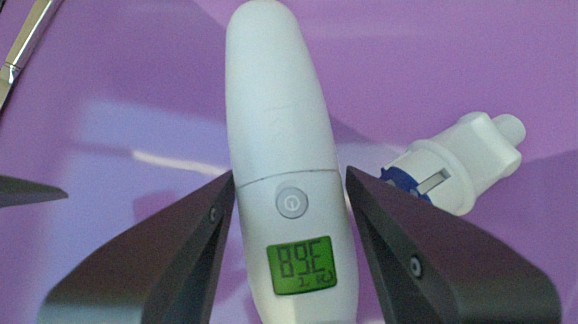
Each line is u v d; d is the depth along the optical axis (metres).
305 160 0.115
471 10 0.206
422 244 0.079
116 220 0.209
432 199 0.149
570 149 0.185
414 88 0.202
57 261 0.209
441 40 0.205
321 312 0.121
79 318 0.063
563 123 0.188
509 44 0.199
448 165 0.153
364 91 0.205
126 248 0.080
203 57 0.222
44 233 0.214
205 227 0.099
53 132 0.226
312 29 0.216
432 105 0.198
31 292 0.208
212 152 0.210
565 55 0.194
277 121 0.115
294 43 0.120
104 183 0.215
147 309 0.065
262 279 0.121
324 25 0.216
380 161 0.196
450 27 0.206
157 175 0.211
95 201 0.213
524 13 0.202
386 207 0.098
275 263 0.119
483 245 0.077
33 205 0.218
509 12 0.203
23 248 0.214
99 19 0.238
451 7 0.208
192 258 0.089
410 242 0.082
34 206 0.218
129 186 0.212
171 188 0.209
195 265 0.109
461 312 0.063
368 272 0.186
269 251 0.119
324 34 0.215
